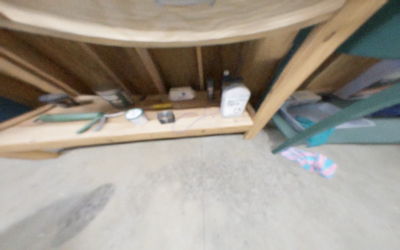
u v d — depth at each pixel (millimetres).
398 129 641
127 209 607
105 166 778
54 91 911
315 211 577
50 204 674
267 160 738
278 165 714
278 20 274
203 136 906
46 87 887
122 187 678
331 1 272
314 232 536
